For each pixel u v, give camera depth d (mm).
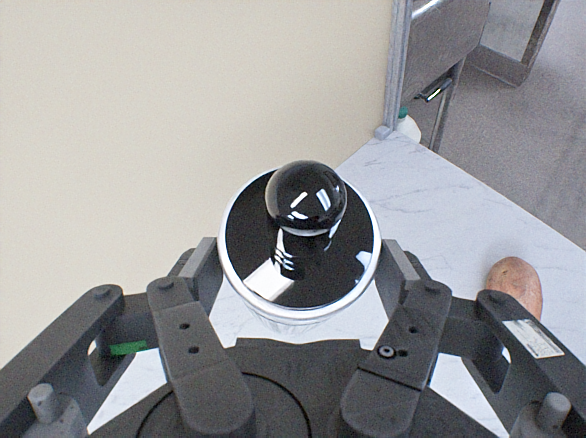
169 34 267
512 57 1598
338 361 78
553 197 1333
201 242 140
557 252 468
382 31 452
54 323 86
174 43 275
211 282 133
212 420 53
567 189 1341
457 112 1634
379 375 62
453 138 1555
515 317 90
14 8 185
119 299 100
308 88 424
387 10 432
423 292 103
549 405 63
